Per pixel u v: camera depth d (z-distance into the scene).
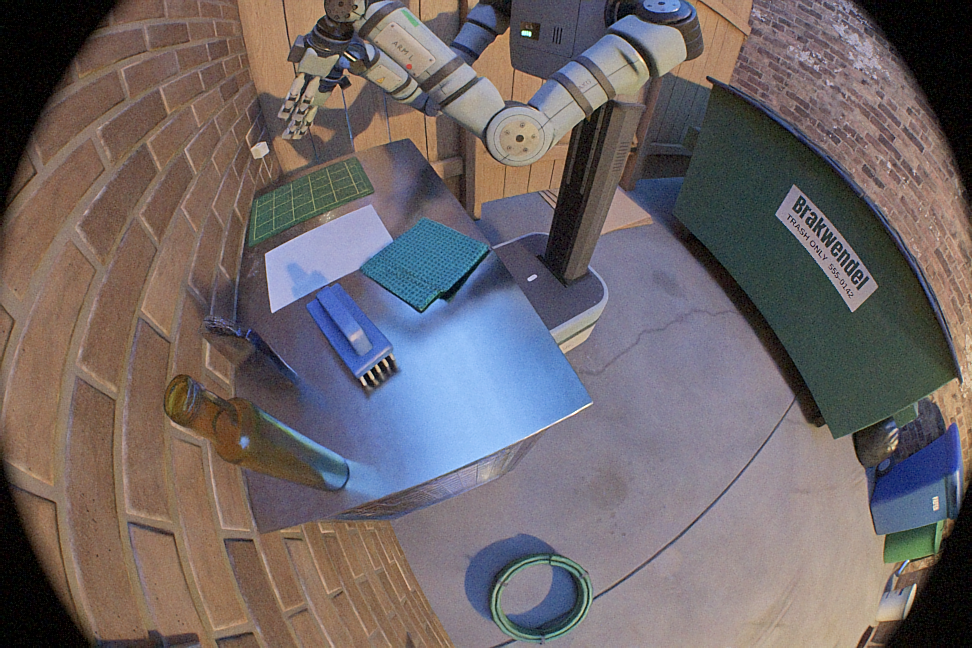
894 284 0.430
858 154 0.652
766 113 0.687
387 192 0.593
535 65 0.451
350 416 0.357
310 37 0.234
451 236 0.507
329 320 0.379
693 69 1.192
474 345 0.415
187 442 0.216
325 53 0.259
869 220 0.476
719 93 0.888
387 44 0.255
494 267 0.487
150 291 0.206
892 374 0.492
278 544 0.295
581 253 0.973
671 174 2.064
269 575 0.238
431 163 1.295
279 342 0.403
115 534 0.068
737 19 0.756
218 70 0.342
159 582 0.085
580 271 1.067
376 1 0.206
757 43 0.856
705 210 1.376
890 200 0.544
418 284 0.457
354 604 0.376
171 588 0.093
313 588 0.304
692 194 1.409
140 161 0.165
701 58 1.112
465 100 0.324
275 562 0.264
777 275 1.084
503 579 0.768
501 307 0.448
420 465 0.333
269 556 0.260
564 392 0.386
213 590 0.140
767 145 0.821
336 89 0.821
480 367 0.399
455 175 1.428
